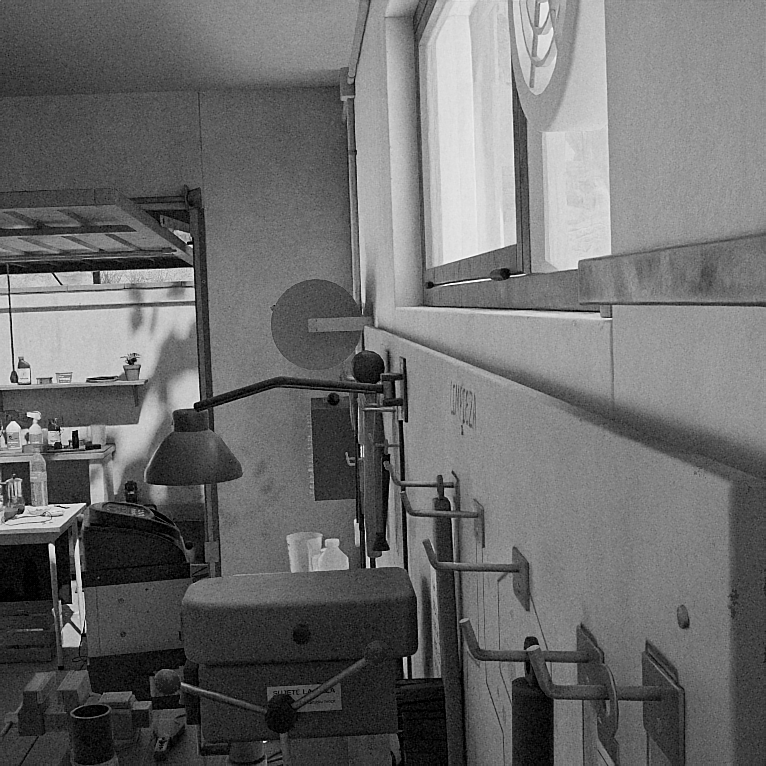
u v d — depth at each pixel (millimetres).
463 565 628
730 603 309
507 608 687
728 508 307
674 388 442
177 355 7764
